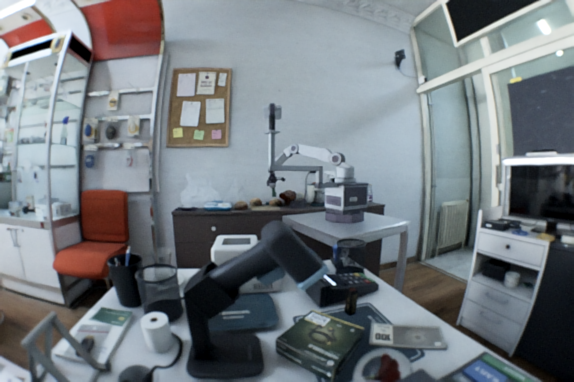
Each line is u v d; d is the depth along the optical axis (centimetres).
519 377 10.5
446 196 230.1
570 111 62.5
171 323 34.1
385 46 205.9
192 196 150.3
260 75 175.3
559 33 56.1
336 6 189.1
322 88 188.4
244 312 40.6
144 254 155.2
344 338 28.5
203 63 163.7
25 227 90.8
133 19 128.5
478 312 87.7
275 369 25.4
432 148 217.7
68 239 115.7
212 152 167.9
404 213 212.9
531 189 78.5
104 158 144.2
